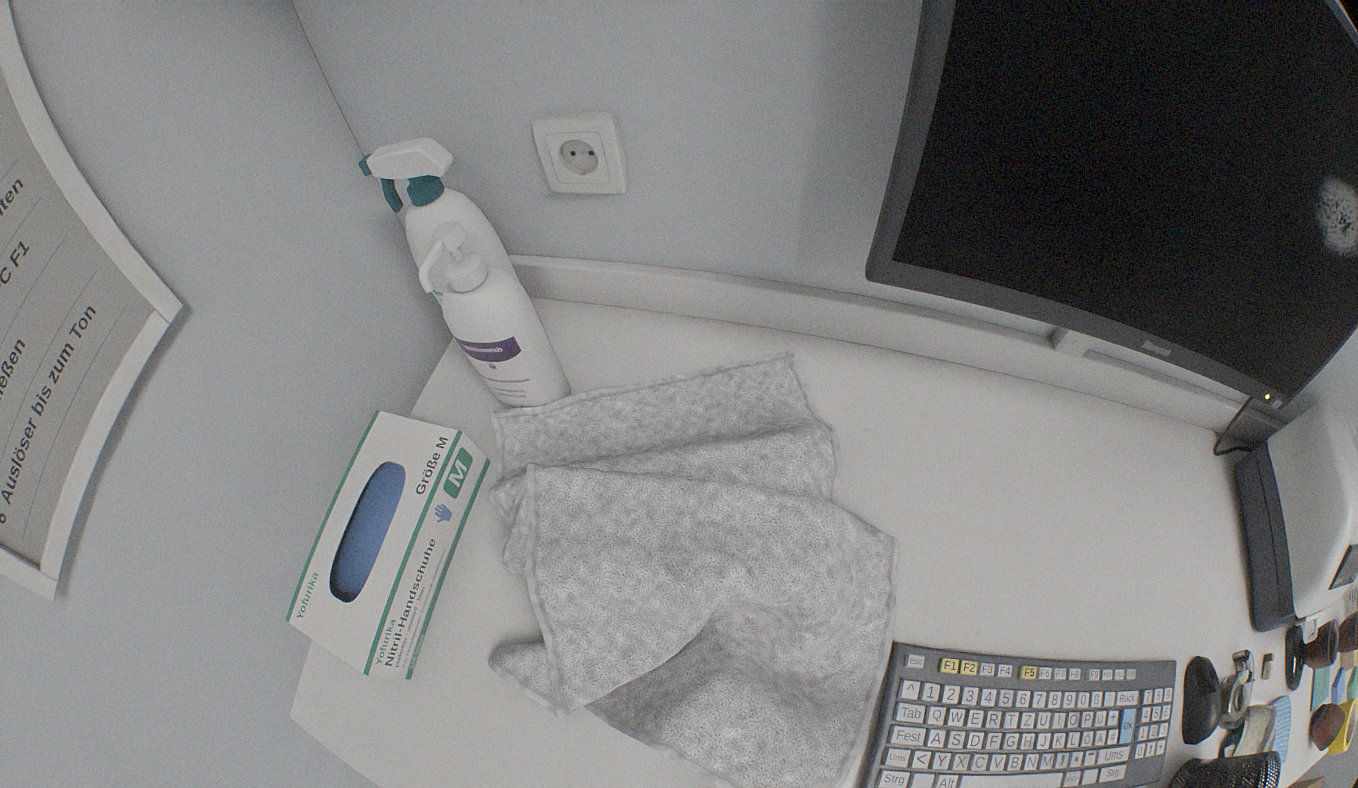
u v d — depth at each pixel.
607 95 0.340
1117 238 0.199
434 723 0.326
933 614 0.342
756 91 0.309
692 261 0.486
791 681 0.317
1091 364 0.391
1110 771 0.206
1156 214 0.170
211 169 0.259
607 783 0.297
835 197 0.371
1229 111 0.088
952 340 0.444
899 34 0.234
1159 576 0.303
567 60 0.317
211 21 0.182
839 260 0.429
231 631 0.335
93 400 0.181
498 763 0.307
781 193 0.385
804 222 0.404
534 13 0.281
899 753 0.272
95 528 0.183
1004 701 0.275
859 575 0.348
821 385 0.473
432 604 0.381
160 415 0.260
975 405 0.441
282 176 0.343
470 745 0.316
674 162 0.386
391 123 0.395
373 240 0.498
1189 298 0.196
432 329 0.651
